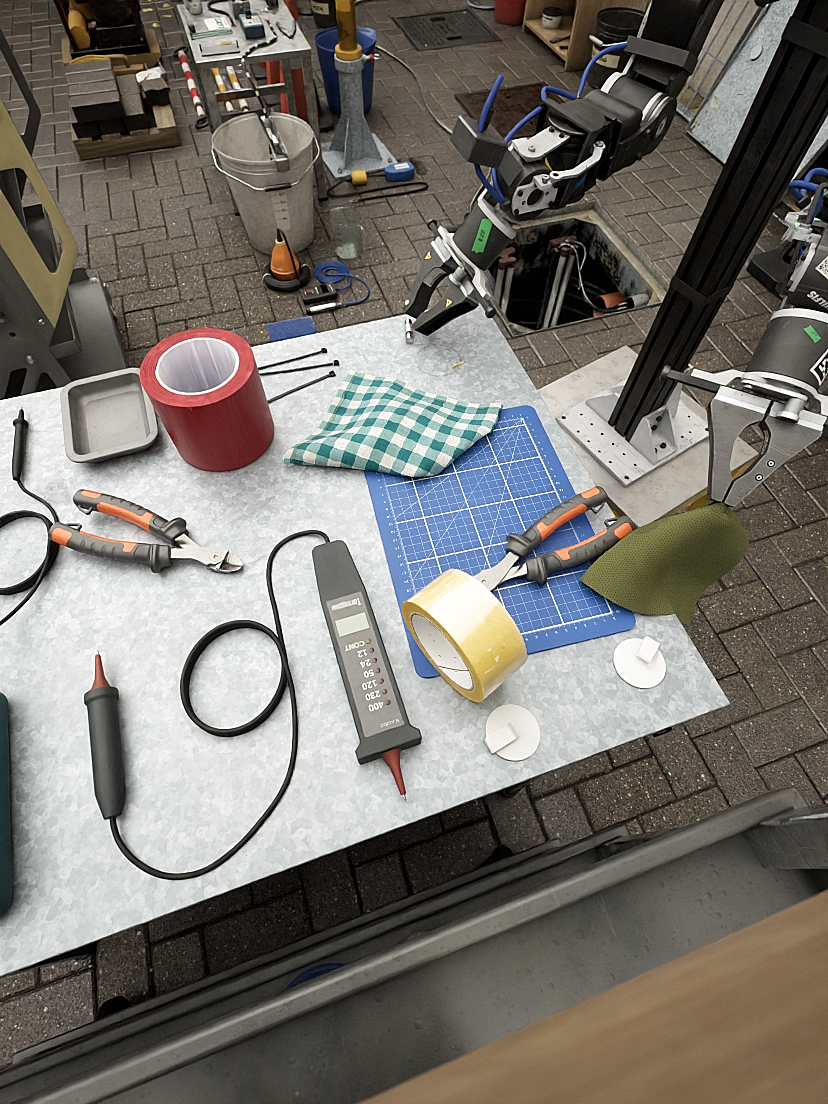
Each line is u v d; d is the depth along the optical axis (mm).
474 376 706
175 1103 324
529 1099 131
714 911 374
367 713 469
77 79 2429
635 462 1046
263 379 699
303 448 615
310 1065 333
